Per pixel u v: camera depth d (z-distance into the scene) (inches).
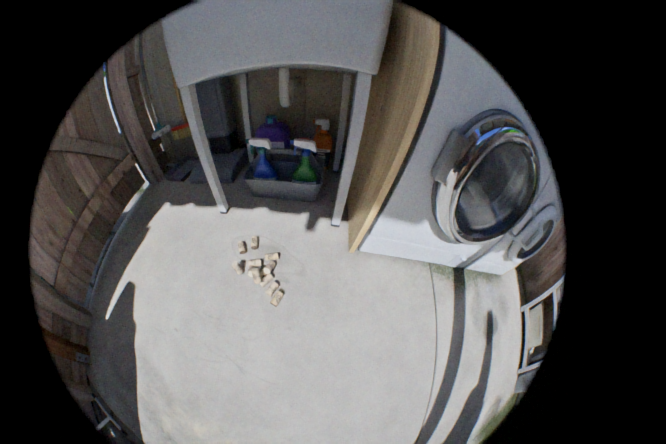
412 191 12.22
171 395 11.66
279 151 23.85
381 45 4.06
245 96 20.00
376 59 5.49
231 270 21.55
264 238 24.20
